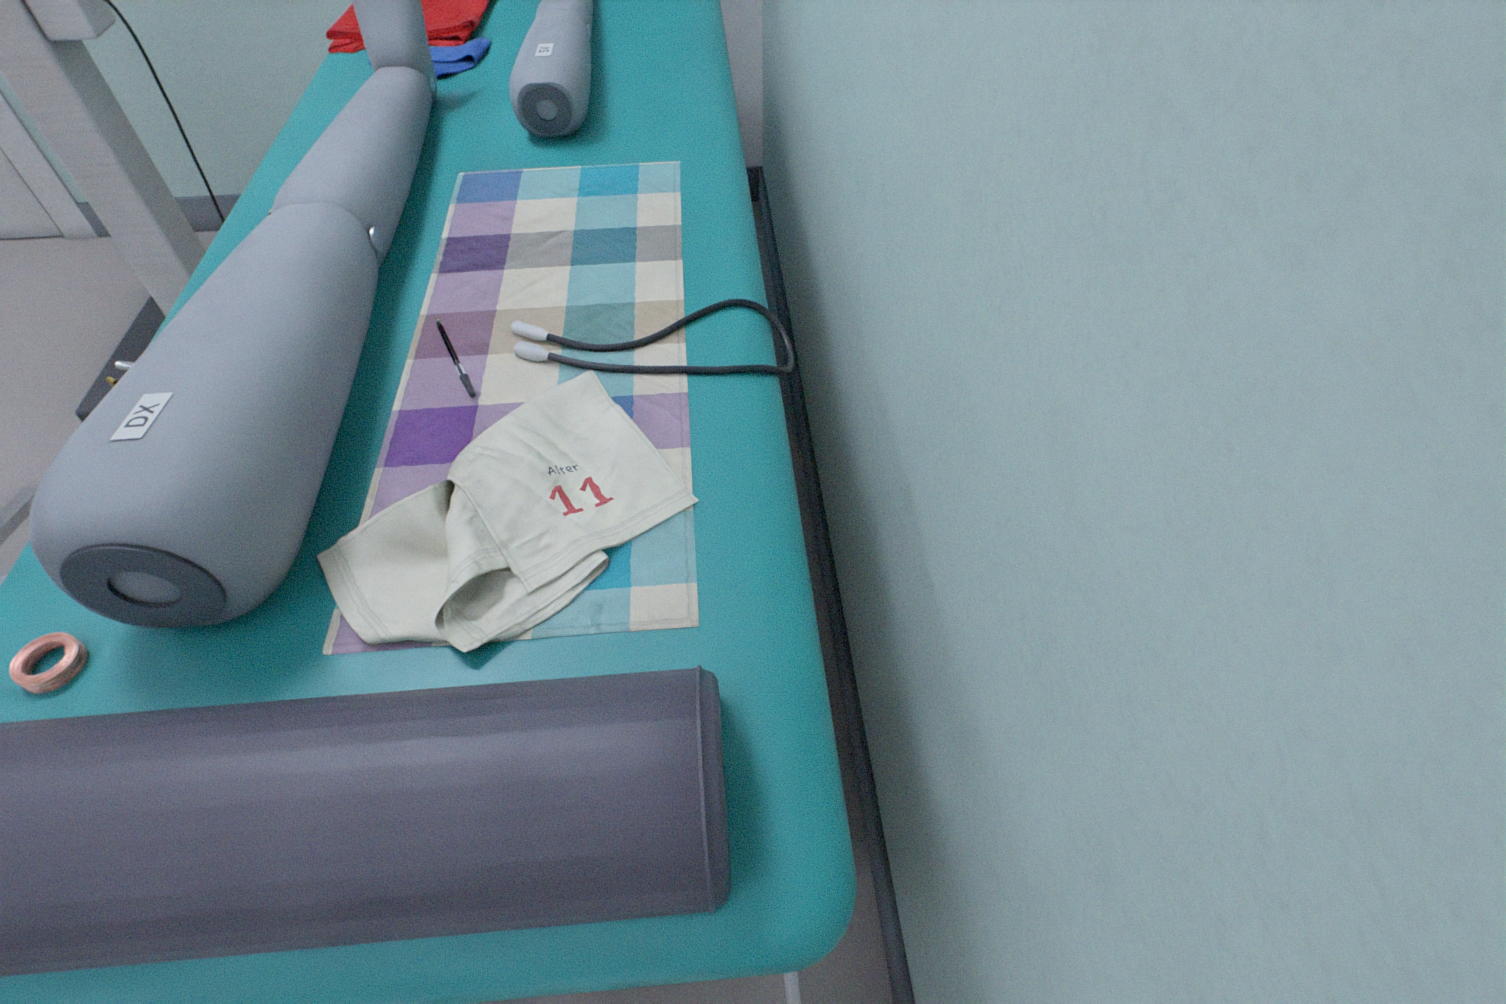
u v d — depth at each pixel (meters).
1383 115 0.230
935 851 0.816
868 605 1.094
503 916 0.463
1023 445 0.513
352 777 0.466
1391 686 0.241
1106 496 0.409
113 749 0.483
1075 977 0.489
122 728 0.499
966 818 0.698
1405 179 0.225
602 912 0.467
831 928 0.495
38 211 2.189
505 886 0.454
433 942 0.483
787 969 0.497
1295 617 0.280
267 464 0.585
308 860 0.449
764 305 0.896
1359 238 0.242
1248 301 0.293
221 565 0.550
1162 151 0.339
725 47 1.348
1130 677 0.397
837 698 1.331
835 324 1.204
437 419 0.761
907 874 0.961
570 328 0.845
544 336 0.822
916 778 0.878
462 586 0.605
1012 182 0.501
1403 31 0.222
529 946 0.483
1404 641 0.236
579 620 0.618
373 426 0.757
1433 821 0.230
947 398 0.668
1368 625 0.248
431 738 0.481
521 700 0.506
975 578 0.627
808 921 0.491
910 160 0.730
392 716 0.497
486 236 0.958
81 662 0.598
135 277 2.123
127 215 1.573
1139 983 0.410
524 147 1.099
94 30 1.347
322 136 0.936
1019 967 0.589
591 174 1.048
